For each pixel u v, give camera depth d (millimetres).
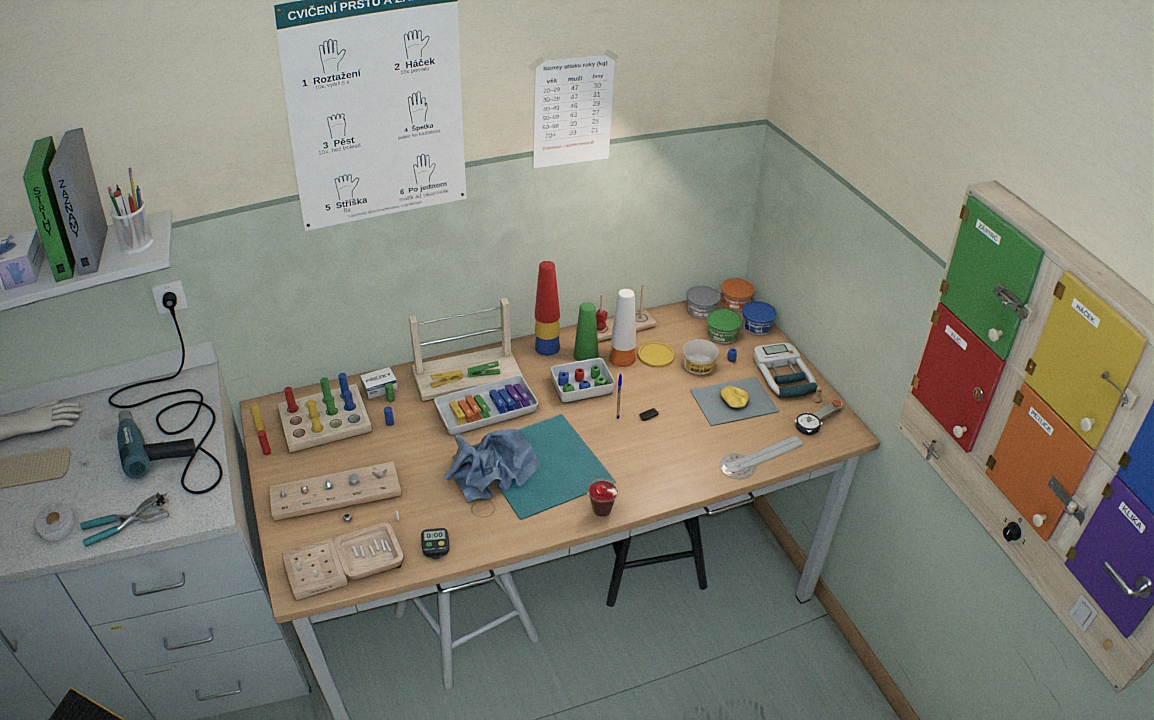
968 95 1672
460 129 2122
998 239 1567
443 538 1975
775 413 2351
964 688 2076
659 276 2656
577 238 2460
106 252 1791
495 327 2540
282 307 2229
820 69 2142
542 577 2818
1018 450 1631
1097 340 1375
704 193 2529
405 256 2285
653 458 2215
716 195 2550
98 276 1717
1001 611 1899
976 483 1799
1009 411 1659
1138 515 1337
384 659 2547
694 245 2634
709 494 2123
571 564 2863
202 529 1779
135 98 1743
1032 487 1606
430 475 2152
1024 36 1473
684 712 2432
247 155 1944
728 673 2538
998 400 1685
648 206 2484
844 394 2400
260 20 1762
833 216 2260
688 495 2120
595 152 2308
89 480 1866
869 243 2140
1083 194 1445
